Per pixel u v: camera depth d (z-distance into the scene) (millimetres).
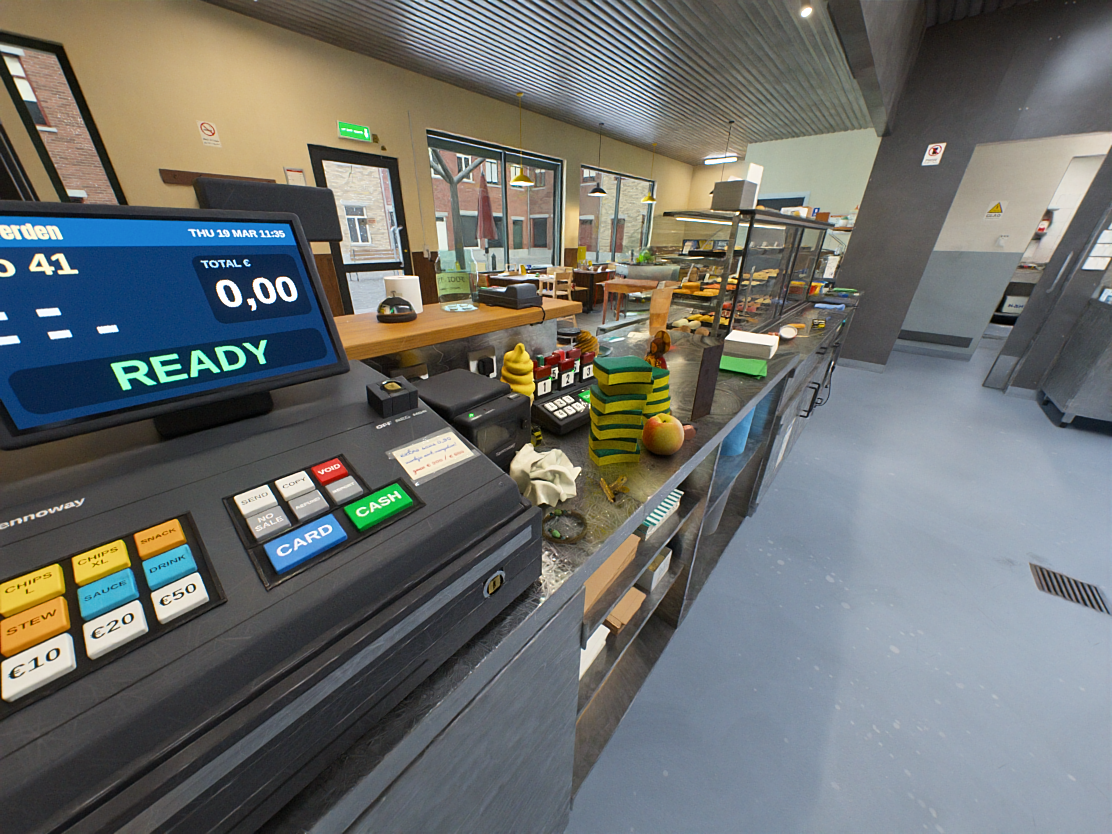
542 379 830
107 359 327
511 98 4893
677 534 1120
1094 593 1532
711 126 6055
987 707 1153
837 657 1286
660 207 8761
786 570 1621
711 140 6911
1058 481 2246
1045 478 2273
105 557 270
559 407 818
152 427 402
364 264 4358
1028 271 6044
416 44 3533
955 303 4380
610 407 640
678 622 1234
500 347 1001
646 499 602
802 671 1243
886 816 933
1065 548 1755
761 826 914
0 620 234
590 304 7112
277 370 415
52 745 197
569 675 561
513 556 397
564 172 6250
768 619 1412
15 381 294
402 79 4074
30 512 291
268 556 294
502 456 639
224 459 366
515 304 959
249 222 398
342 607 289
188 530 303
